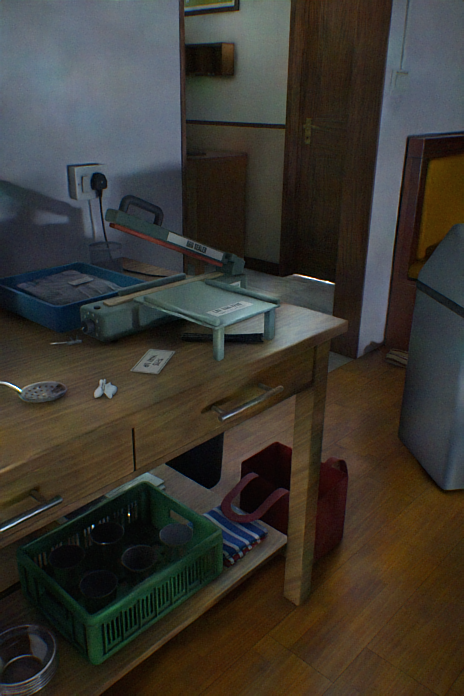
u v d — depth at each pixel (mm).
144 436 984
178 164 1871
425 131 2928
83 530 1424
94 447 912
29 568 1268
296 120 4023
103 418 893
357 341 2982
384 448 2258
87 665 1189
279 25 3857
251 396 1169
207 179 4095
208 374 1039
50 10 1457
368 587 1616
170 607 1296
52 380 1010
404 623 1507
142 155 1764
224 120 4375
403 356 2953
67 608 1184
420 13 2621
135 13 1624
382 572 1668
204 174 4063
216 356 1089
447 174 2975
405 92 2687
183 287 1267
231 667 1385
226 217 4327
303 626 1495
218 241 4333
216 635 1467
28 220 1561
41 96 1498
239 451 2228
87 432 857
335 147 3935
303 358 1266
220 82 4308
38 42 1456
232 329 1240
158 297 1202
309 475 1408
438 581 1639
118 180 1727
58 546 1382
